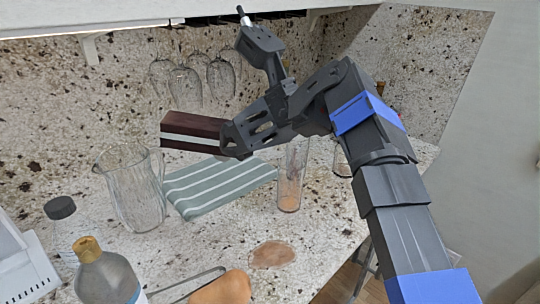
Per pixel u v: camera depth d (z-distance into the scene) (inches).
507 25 31.40
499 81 33.92
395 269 6.73
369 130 8.91
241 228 26.76
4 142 22.71
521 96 33.05
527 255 39.67
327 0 29.89
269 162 36.42
